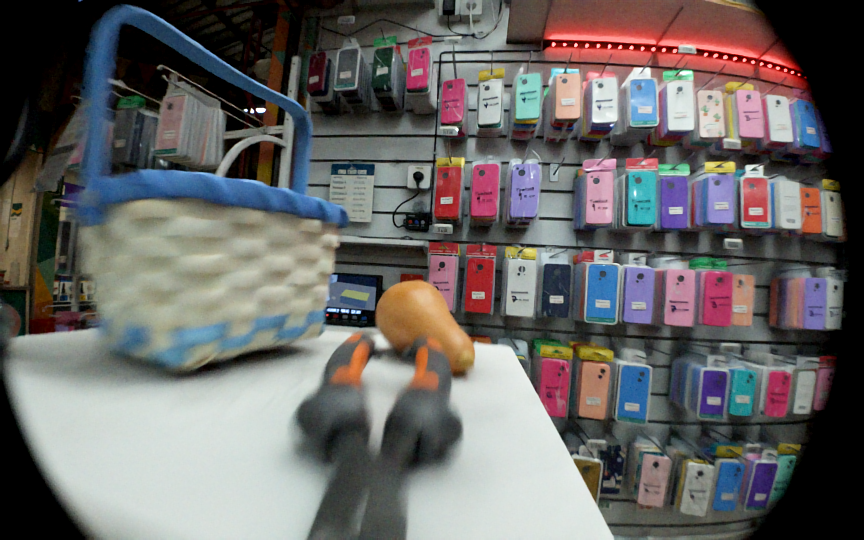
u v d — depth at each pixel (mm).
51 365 197
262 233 240
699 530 1185
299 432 133
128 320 211
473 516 104
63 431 122
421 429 127
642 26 1182
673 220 1122
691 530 1190
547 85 1271
